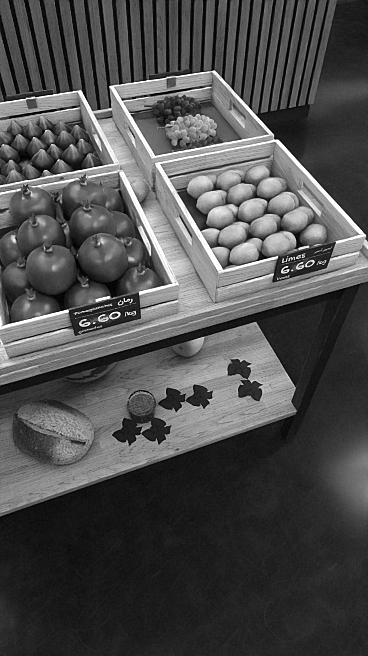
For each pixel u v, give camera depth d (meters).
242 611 1.309
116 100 1.270
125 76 2.385
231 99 1.306
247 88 2.668
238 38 2.450
